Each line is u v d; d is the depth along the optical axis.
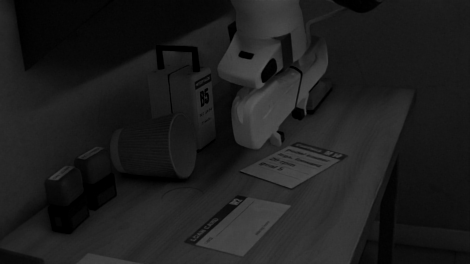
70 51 0.918
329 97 1.261
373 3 0.711
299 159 0.964
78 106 0.951
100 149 0.857
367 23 1.904
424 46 1.857
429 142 1.965
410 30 1.856
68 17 0.761
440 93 1.890
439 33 1.822
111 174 0.873
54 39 0.783
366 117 1.133
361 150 0.988
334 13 0.788
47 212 0.854
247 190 0.881
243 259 0.710
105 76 1.014
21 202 0.840
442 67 1.857
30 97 0.841
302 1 1.963
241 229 0.773
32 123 0.850
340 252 0.707
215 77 1.436
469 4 1.751
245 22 0.744
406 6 1.833
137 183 0.928
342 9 0.794
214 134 1.063
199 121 1.010
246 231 0.768
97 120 1.003
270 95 0.796
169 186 0.911
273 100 0.812
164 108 1.023
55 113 0.898
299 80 0.849
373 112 1.157
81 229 0.802
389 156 0.957
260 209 0.820
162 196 0.881
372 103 1.207
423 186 2.029
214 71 1.428
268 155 0.996
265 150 1.017
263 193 0.868
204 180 0.923
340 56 1.981
